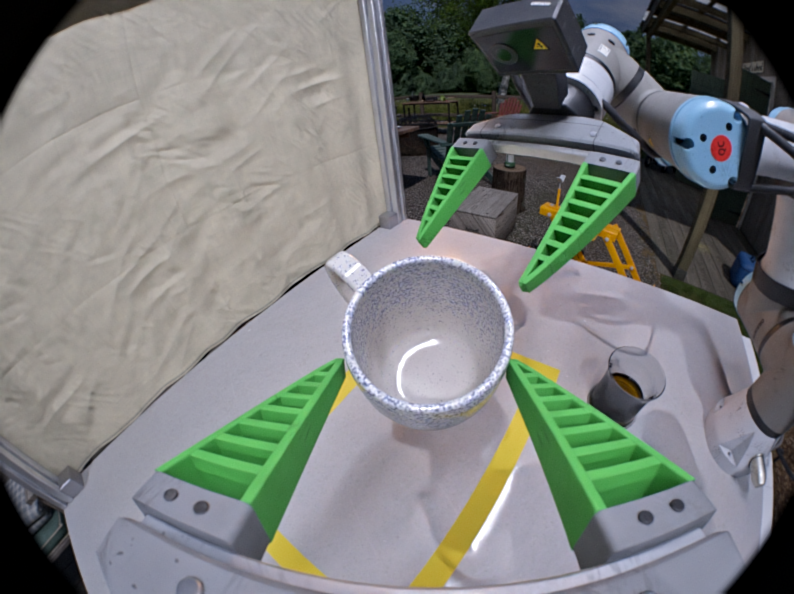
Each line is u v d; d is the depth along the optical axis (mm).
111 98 220
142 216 329
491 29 134
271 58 392
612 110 166
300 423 90
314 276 653
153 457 322
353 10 463
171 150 333
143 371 386
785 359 145
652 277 1734
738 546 118
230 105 381
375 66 550
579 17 24103
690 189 3265
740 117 81
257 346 498
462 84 37507
